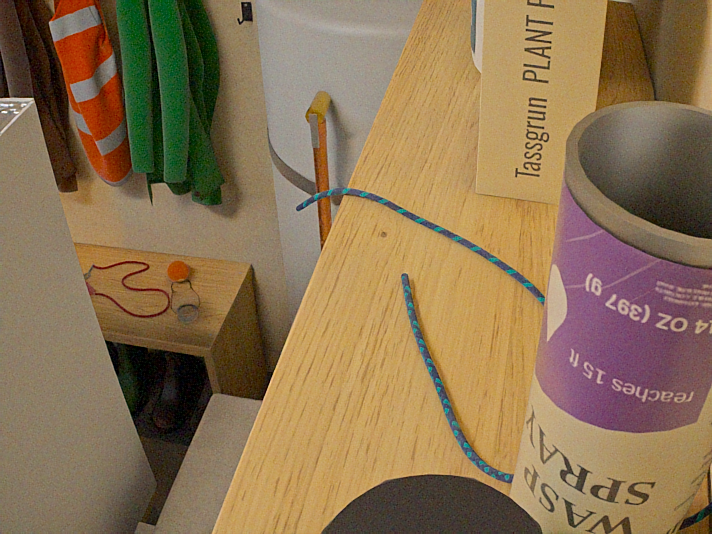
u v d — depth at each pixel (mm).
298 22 1181
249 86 1947
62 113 2098
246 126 2025
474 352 416
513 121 482
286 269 1624
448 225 499
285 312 2416
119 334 2100
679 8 536
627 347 186
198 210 2236
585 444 214
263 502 349
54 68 1996
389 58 1152
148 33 1700
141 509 1358
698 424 198
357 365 412
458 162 554
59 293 1040
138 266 2317
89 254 2369
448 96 628
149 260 2336
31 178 941
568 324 201
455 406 388
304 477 359
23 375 962
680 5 532
